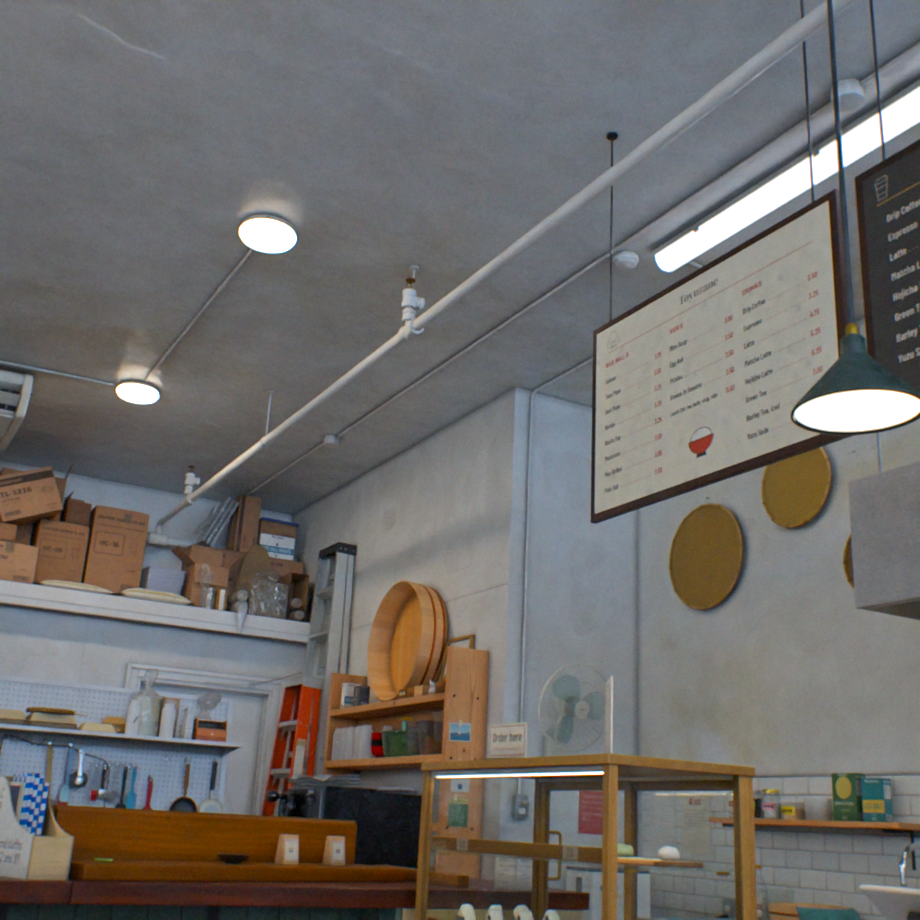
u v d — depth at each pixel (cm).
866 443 493.0
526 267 479.1
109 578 748.7
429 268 484.3
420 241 462.2
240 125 390.8
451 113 377.9
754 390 293.3
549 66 352.4
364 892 301.3
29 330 568.9
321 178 420.5
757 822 477.4
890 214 263.7
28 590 692.7
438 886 328.2
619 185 415.0
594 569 604.6
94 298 529.4
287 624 772.7
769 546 533.0
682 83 357.1
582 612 593.2
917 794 434.1
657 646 591.2
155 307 535.5
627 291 495.6
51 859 269.2
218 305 530.0
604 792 241.2
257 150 404.9
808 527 513.3
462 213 439.5
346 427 685.3
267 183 425.7
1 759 526.4
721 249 456.2
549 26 334.9
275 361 591.5
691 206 426.3
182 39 348.8
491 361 577.1
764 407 288.6
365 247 469.4
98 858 282.9
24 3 336.7
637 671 601.7
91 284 515.4
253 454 638.8
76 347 587.0
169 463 774.4
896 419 224.2
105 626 728.9
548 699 568.5
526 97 367.9
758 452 287.1
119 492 823.5
